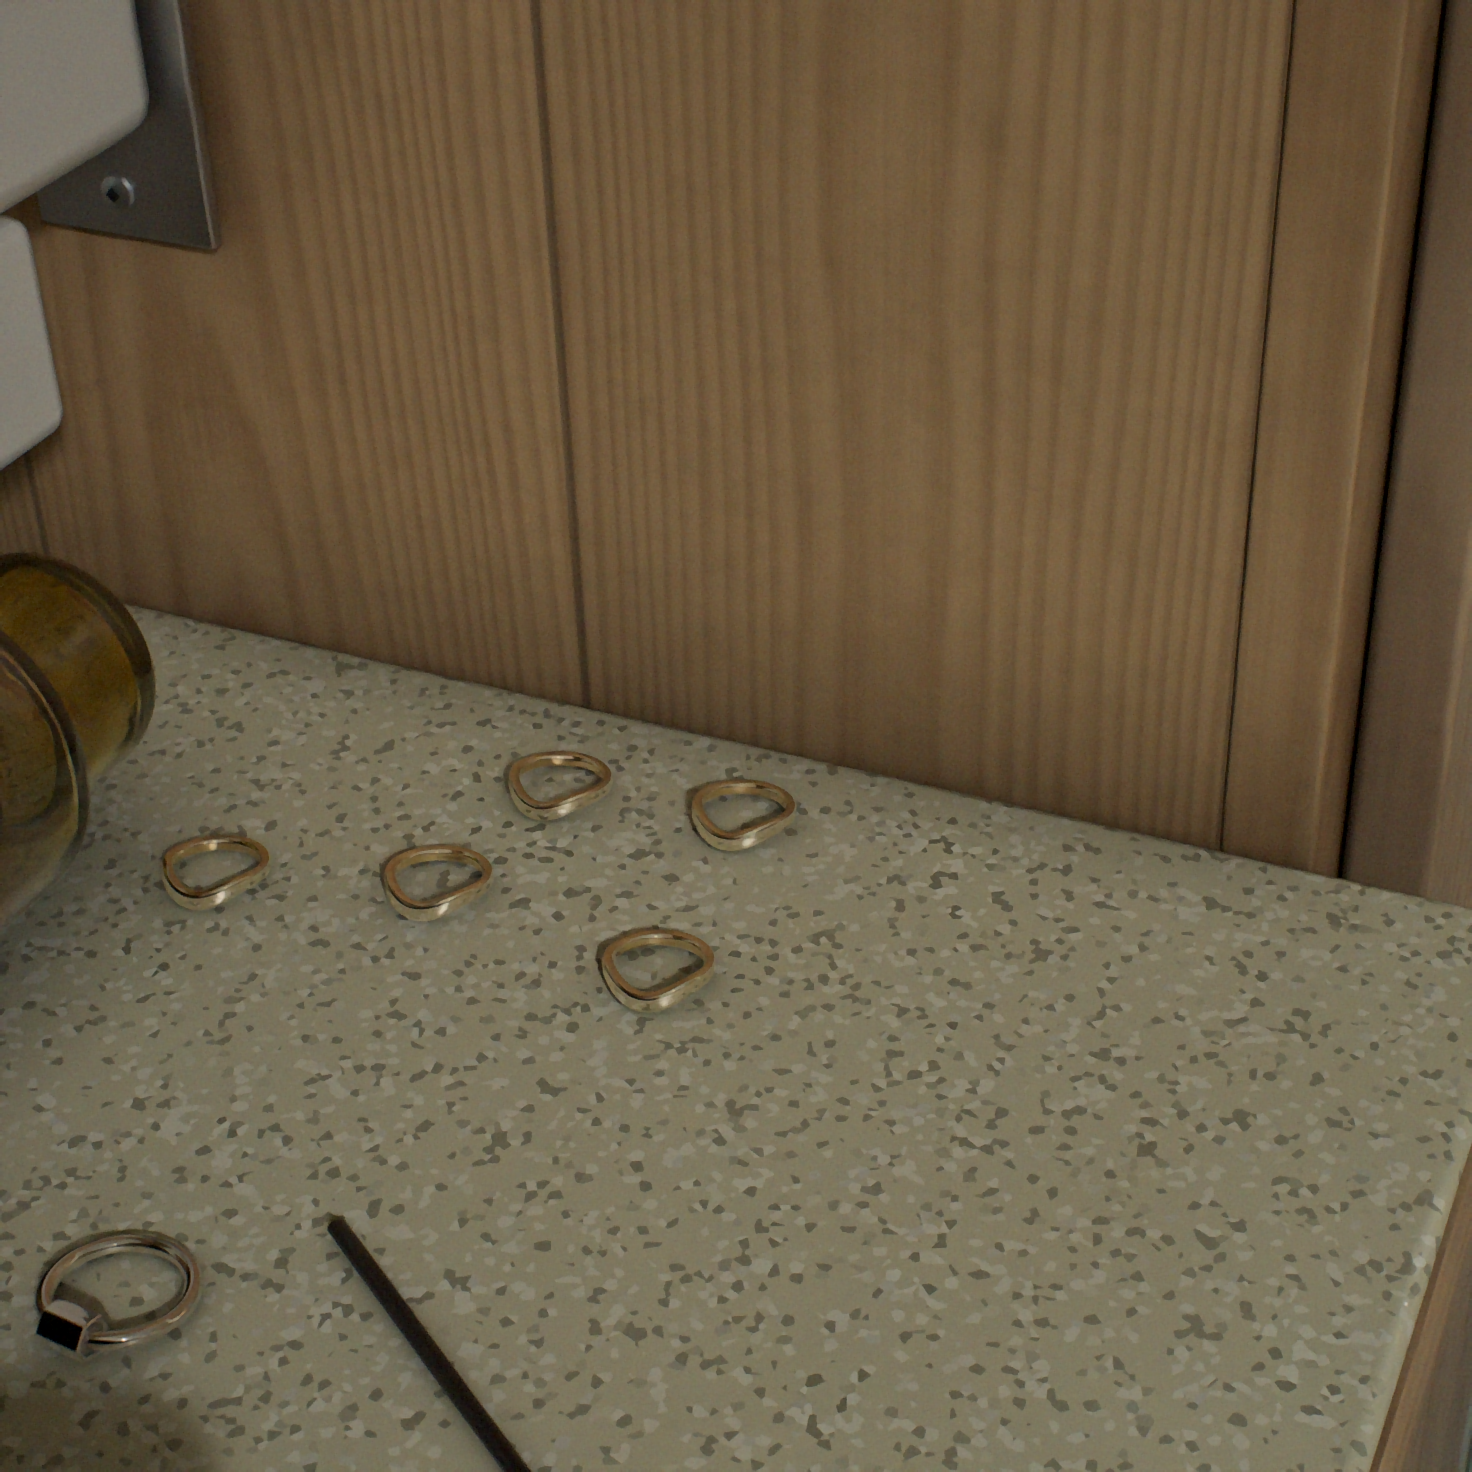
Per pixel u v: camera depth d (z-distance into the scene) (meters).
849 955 0.506
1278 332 0.470
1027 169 0.474
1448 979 0.495
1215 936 0.507
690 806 0.548
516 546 0.569
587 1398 0.416
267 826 0.546
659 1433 0.410
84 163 0.553
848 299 0.503
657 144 0.502
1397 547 0.513
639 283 0.521
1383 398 0.489
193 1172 0.461
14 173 0.497
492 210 0.526
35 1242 0.448
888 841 0.536
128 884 0.531
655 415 0.536
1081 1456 0.404
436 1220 0.450
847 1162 0.459
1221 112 0.453
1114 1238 0.442
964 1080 0.475
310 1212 0.452
